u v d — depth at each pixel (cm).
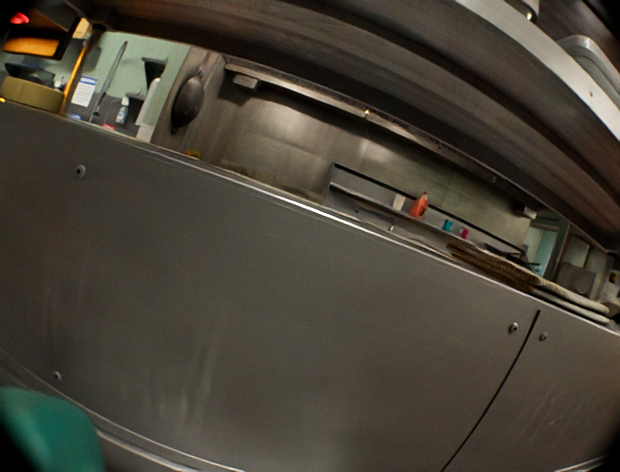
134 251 18.5
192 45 53.6
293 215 19.1
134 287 18.7
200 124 256.4
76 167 17.3
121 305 18.8
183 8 44.2
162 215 18.4
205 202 18.6
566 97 28.7
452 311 21.0
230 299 19.4
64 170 17.2
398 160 291.8
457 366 21.7
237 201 18.7
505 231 312.9
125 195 18.0
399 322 20.6
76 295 18.4
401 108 59.0
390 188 292.0
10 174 16.5
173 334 19.4
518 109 38.1
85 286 18.4
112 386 19.6
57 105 25.9
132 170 17.8
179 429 20.5
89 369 19.2
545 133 39.0
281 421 21.1
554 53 21.6
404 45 35.6
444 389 21.9
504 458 24.7
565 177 47.8
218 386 20.2
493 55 30.1
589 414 26.1
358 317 20.3
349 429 21.7
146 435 20.4
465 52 32.7
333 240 19.6
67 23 43.7
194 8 43.7
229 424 20.8
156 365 19.6
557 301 22.8
